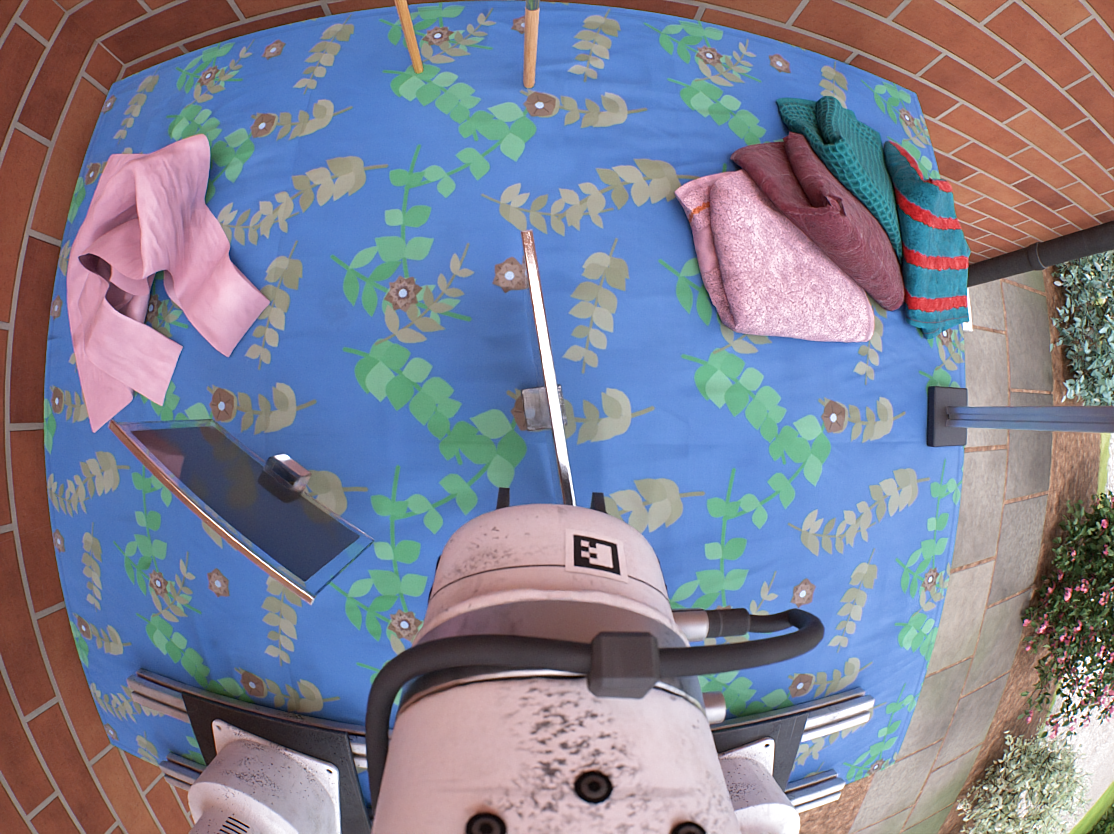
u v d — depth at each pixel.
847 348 0.382
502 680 0.082
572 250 0.364
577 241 0.364
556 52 0.364
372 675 0.350
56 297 0.321
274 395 0.346
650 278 0.368
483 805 0.058
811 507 0.378
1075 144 0.400
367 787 0.347
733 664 0.081
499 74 0.360
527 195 0.362
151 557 0.333
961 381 0.395
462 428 0.357
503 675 0.083
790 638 0.089
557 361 0.363
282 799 0.251
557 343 0.363
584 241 0.365
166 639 0.332
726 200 0.320
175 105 0.333
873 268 0.331
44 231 0.312
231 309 0.320
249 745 0.290
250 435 0.344
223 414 0.342
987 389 1.355
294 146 0.346
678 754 0.071
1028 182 0.583
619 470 0.366
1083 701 0.855
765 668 0.375
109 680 0.322
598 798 0.059
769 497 0.375
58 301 0.322
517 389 0.360
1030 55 0.289
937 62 0.395
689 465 0.370
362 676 0.349
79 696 0.316
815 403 0.379
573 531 0.140
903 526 0.387
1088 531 1.123
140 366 0.319
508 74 0.361
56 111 0.270
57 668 0.295
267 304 0.342
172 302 0.337
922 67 0.417
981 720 1.382
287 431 0.346
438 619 0.105
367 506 0.351
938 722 1.351
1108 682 0.811
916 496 0.389
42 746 0.217
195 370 0.339
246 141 0.342
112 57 0.328
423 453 0.355
